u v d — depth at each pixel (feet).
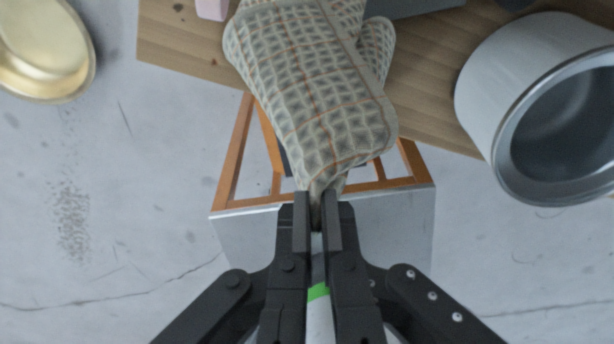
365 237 2.364
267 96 0.633
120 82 4.436
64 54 4.218
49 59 4.251
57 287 6.834
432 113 1.663
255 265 2.516
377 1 1.331
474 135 1.454
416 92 1.600
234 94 4.554
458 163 5.241
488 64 1.371
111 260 6.397
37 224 5.849
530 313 7.587
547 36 1.234
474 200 5.672
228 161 2.708
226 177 2.549
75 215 5.744
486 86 1.339
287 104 0.591
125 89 4.491
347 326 0.339
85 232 5.972
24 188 5.402
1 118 4.704
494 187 5.521
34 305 7.166
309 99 0.581
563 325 7.883
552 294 7.194
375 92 0.573
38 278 6.667
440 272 6.725
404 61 1.516
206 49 1.474
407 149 2.458
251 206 2.269
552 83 1.145
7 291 6.886
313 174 0.509
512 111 1.158
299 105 0.580
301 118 0.563
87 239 6.070
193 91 4.521
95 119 4.734
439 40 1.466
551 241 6.264
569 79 1.479
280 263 0.413
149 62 1.503
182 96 4.559
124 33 4.092
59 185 5.377
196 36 1.443
